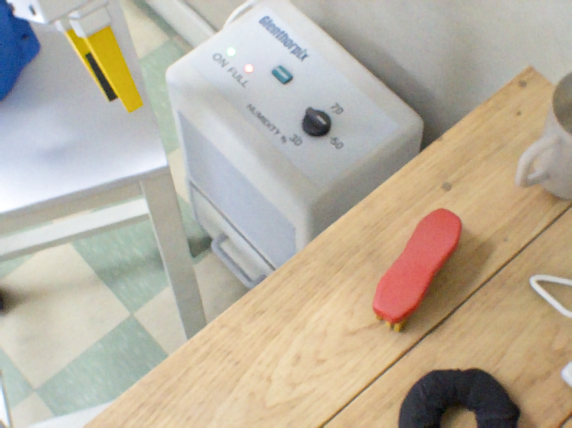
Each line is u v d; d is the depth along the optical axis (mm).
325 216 1532
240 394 995
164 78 2248
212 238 2025
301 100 1571
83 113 1102
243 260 1936
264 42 1622
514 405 964
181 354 1014
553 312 1025
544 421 976
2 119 1101
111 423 985
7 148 1084
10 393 1936
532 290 1037
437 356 1008
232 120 1559
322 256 1059
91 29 548
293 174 1515
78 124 1096
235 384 1000
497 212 1077
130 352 1968
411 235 1025
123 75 569
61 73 1126
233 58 1609
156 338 1980
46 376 1950
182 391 998
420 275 1001
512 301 1032
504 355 1007
